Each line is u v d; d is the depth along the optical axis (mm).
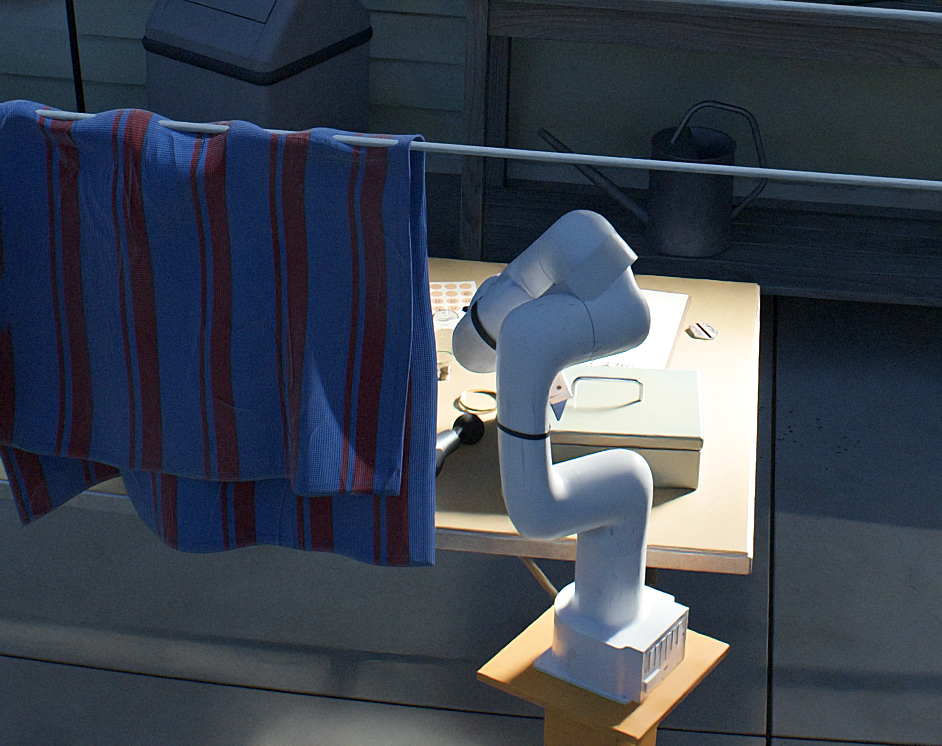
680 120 4949
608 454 2379
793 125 4940
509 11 4353
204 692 3450
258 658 3552
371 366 1527
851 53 4345
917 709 3536
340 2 4554
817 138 4957
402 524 1580
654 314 3255
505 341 2274
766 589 3855
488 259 4562
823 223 4833
